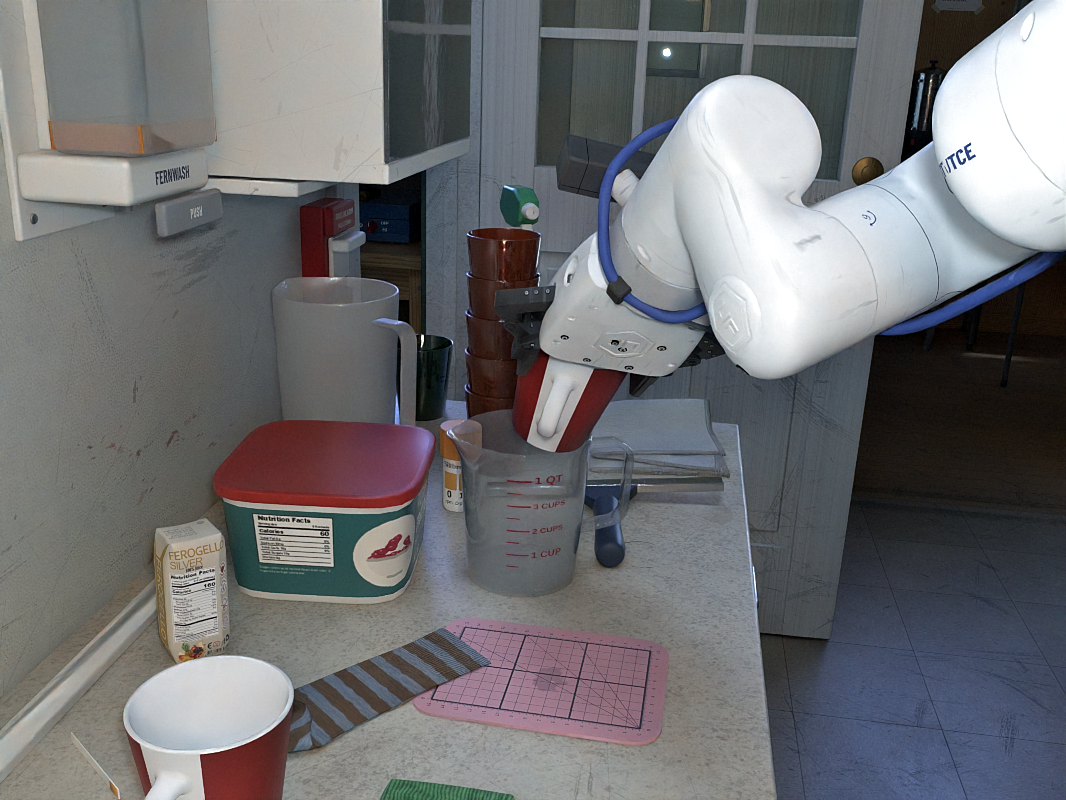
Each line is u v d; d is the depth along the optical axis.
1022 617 2.580
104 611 0.837
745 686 0.768
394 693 0.738
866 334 0.506
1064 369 4.761
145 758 0.534
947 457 3.628
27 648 0.758
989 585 2.735
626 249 0.586
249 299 1.098
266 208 1.122
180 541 0.740
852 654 2.391
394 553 0.849
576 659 0.788
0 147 0.683
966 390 4.396
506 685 0.753
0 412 0.706
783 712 2.168
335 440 0.934
